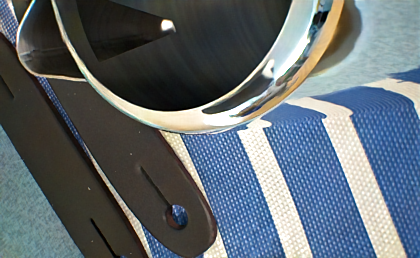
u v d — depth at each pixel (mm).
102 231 341
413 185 267
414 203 267
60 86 340
